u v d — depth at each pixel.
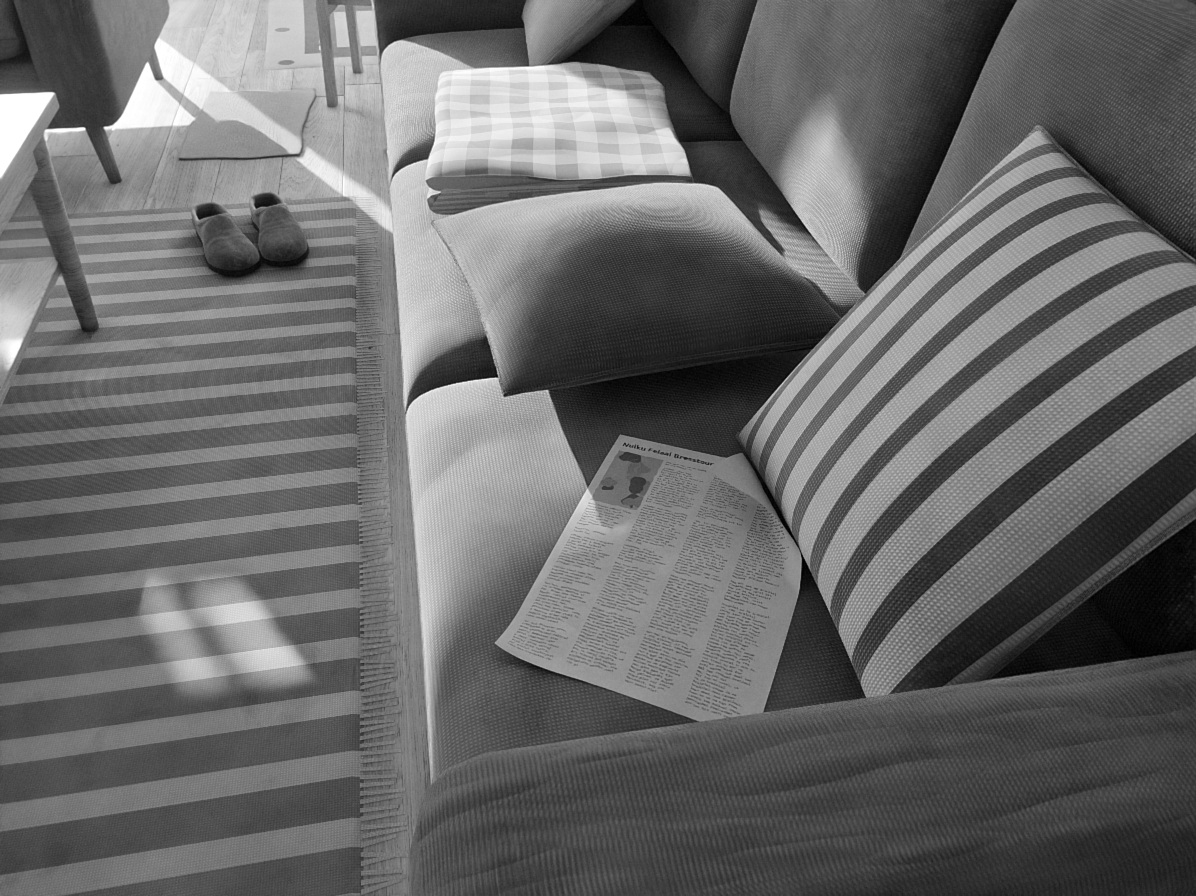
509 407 1.060
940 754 0.549
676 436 1.021
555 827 0.511
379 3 2.064
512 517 0.931
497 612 0.846
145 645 1.359
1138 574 0.759
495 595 0.861
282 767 1.218
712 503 0.936
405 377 1.197
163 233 2.273
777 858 0.501
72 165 2.559
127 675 1.320
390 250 2.241
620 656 0.802
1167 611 0.740
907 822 0.517
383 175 2.546
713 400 1.076
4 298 1.755
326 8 2.767
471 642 0.828
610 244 1.088
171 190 2.457
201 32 3.403
